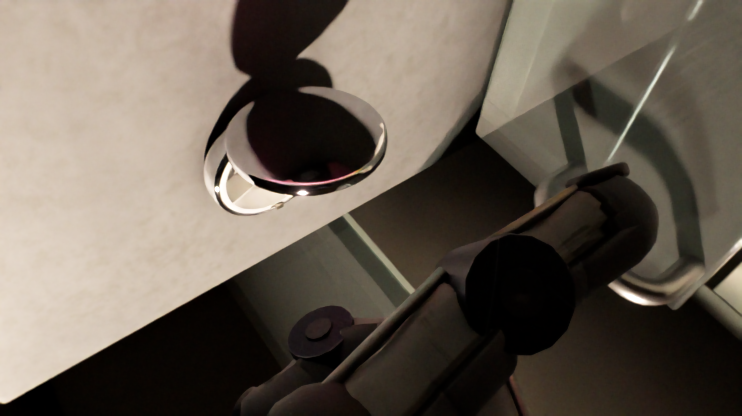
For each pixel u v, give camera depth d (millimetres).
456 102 294
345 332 118
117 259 219
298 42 200
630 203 90
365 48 224
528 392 295
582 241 89
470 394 80
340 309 125
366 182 293
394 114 267
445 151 323
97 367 1264
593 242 89
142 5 157
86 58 157
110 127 177
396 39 232
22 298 202
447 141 316
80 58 156
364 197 302
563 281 85
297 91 201
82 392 1231
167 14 163
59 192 182
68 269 206
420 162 314
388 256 337
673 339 317
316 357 116
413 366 82
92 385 1241
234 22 179
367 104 196
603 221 90
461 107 301
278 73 205
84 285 217
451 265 91
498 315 82
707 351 314
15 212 177
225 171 205
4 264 187
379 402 80
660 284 218
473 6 248
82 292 219
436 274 90
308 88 202
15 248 186
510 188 372
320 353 116
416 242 344
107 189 193
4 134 157
